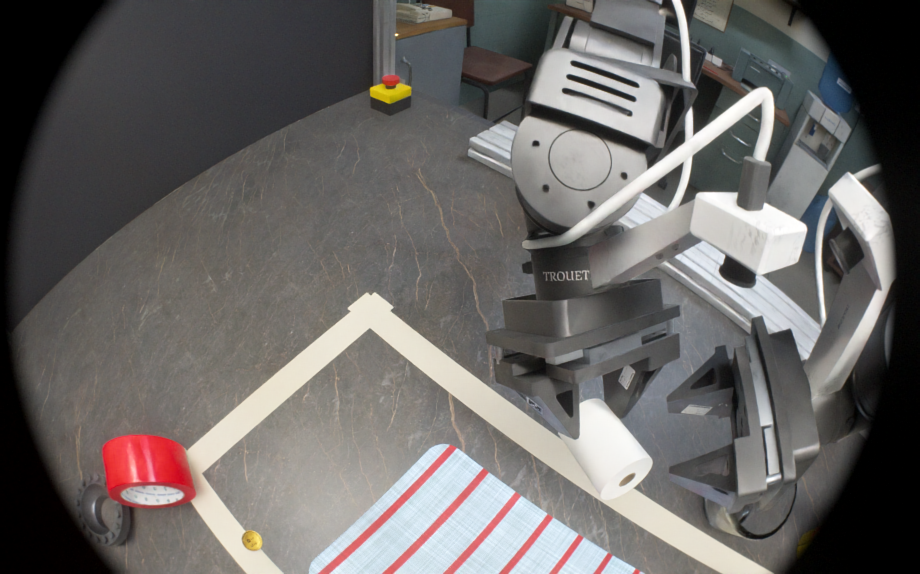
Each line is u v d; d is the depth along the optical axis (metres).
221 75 0.595
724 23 1.654
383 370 0.467
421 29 1.214
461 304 0.536
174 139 0.591
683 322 0.543
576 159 0.151
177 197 0.641
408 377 0.464
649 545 0.337
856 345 0.106
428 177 0.705
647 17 0.189
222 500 0.339
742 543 0.319
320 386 0.446
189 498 0.318
